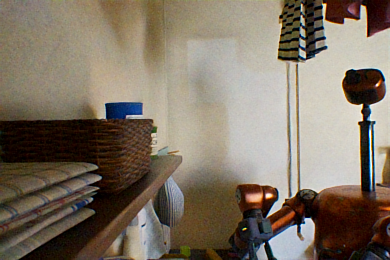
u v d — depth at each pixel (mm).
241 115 2240
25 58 616
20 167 329
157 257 1216
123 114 781
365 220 1231
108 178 462
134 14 1446
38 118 657
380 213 1216
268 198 1125
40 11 672
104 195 467
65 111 773
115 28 1169
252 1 2221
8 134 459
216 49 2245
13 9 583
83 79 881
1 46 548
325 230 1349
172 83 2272
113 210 401
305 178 2216
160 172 692
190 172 2274
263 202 1127
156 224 1190
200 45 2252
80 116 857
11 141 462
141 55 1563
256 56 2225
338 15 657
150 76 1763
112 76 1125
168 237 2188
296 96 2142
